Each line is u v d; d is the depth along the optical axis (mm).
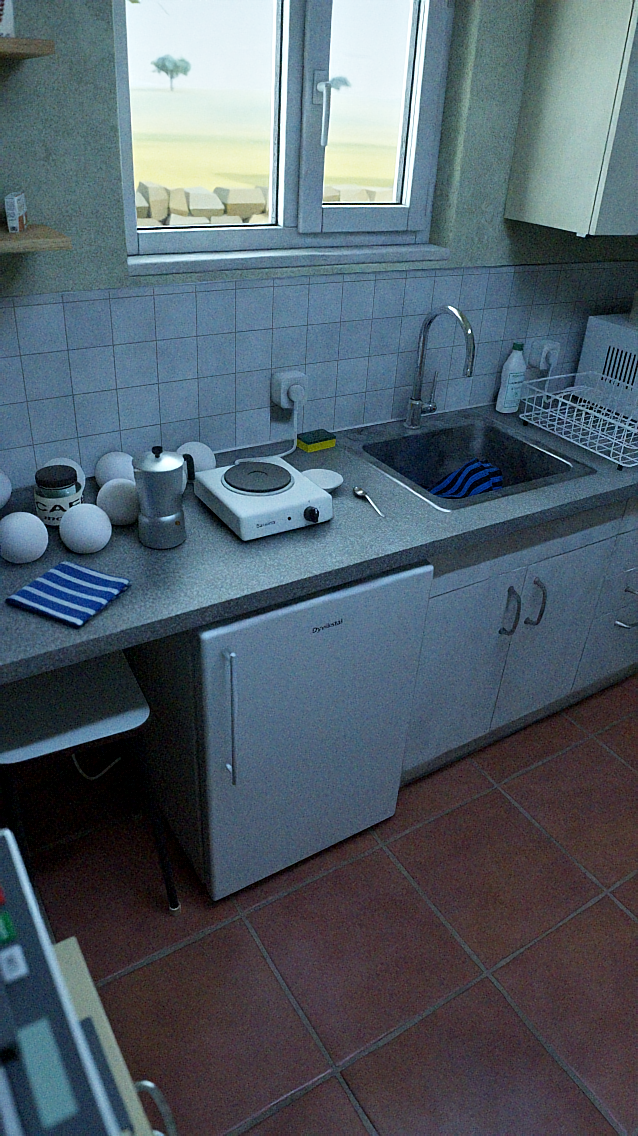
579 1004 1641
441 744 2059
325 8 1583
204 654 1377
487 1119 1430
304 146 1713
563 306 2321
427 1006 1625
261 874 1820
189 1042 1531
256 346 1818
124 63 1453
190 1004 1601
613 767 2281
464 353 2192
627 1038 1577
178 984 1638
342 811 1878
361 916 1810
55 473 1494
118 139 1441
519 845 2015
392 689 1742
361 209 1869
